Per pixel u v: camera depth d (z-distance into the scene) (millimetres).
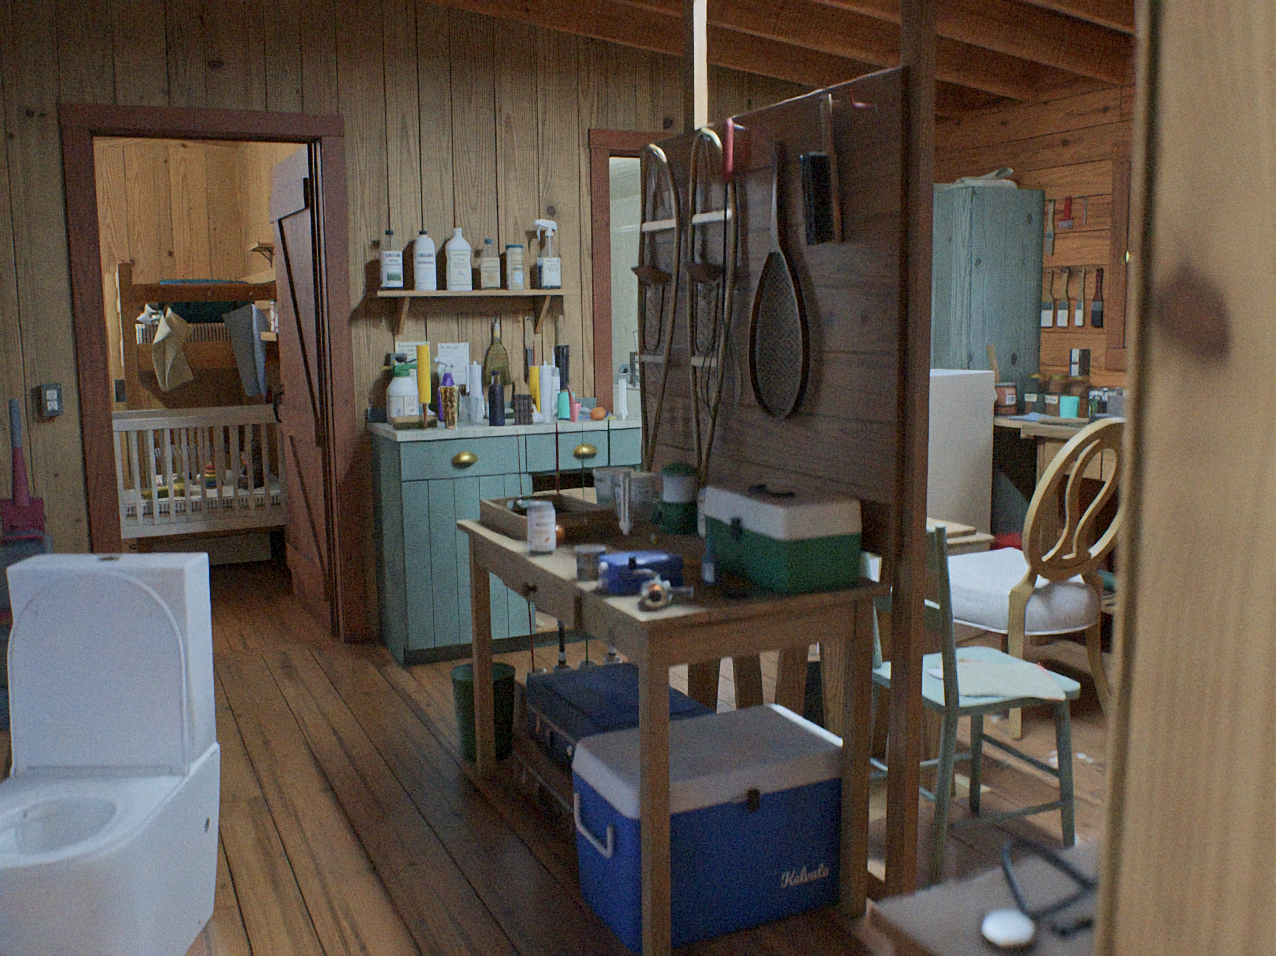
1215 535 398
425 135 4601
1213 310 392
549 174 4842
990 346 4701
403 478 4242
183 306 6077
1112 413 4219
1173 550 415
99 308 4160
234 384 7921
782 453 2763
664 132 5043
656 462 3387
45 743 2308
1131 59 4374
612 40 4506
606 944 2427
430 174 4630
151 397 7702
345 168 4485
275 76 4330
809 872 2524
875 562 4214
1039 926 912
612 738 2603
